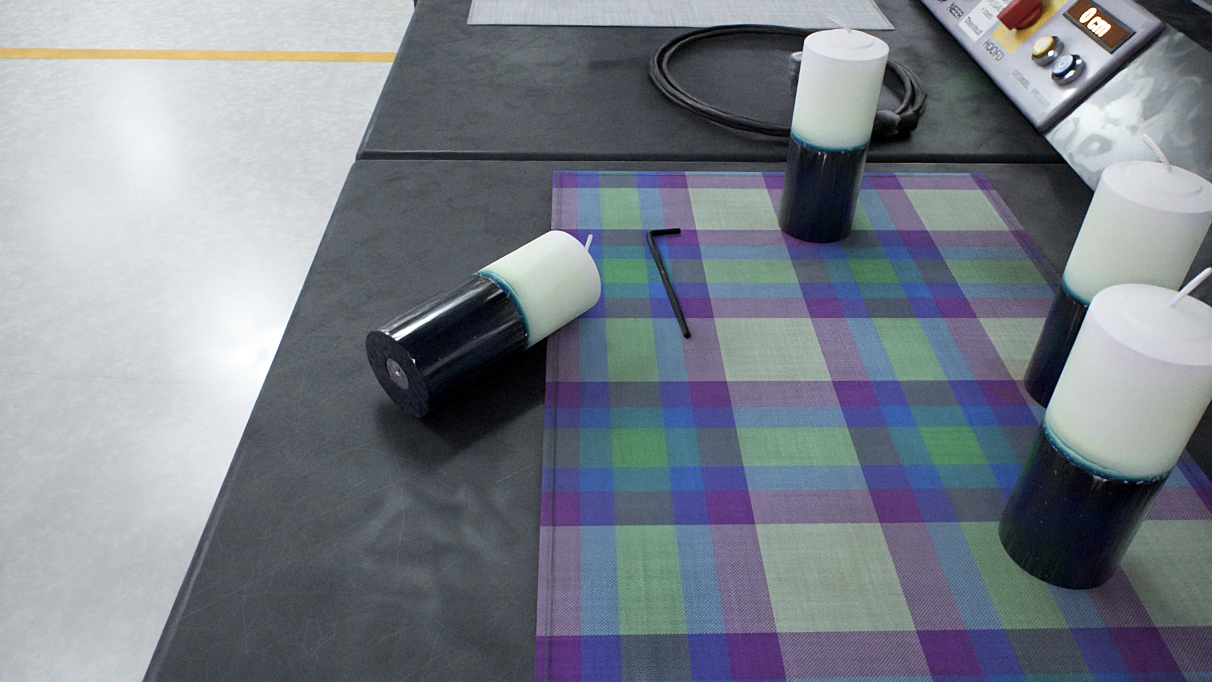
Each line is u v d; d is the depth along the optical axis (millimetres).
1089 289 510
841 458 523
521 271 565
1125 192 478
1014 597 451
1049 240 722
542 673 412
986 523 488
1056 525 438
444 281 658
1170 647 431
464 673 415
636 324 618
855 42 626
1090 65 853
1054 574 452
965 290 659
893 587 454
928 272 676
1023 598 450
